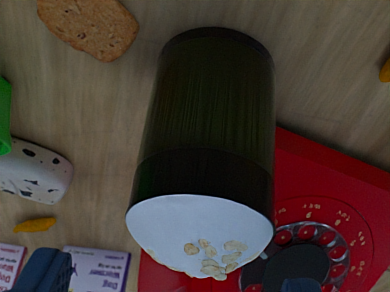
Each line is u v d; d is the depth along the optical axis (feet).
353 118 1.087
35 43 0.969
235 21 0.879
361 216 1.189
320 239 1.188
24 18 0.915
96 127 1.199
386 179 1.198
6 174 1.268
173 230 0.694
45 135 1.249
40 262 0.440
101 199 1.533
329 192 1.139
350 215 1.180
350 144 1.172
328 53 0.927
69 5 0.849
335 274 1.247
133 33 0.897
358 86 0.997
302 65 0.959
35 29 0.937
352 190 1.152
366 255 1.245
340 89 1.009
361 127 1.112
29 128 1.228
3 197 1.580
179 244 0.704
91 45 0.929
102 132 1.216
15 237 1.871
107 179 1.420
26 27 0.934
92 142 1.258
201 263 0.716
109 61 0.965
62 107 1.141
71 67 1.020
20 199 1.582
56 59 1.003
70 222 1.706
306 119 1.104
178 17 0.882
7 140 0.987
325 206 1.151
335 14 0.848
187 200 0.679
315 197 1.134
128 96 1.086
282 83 1.009
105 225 1.703
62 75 1.044
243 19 0.874
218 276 0.747
